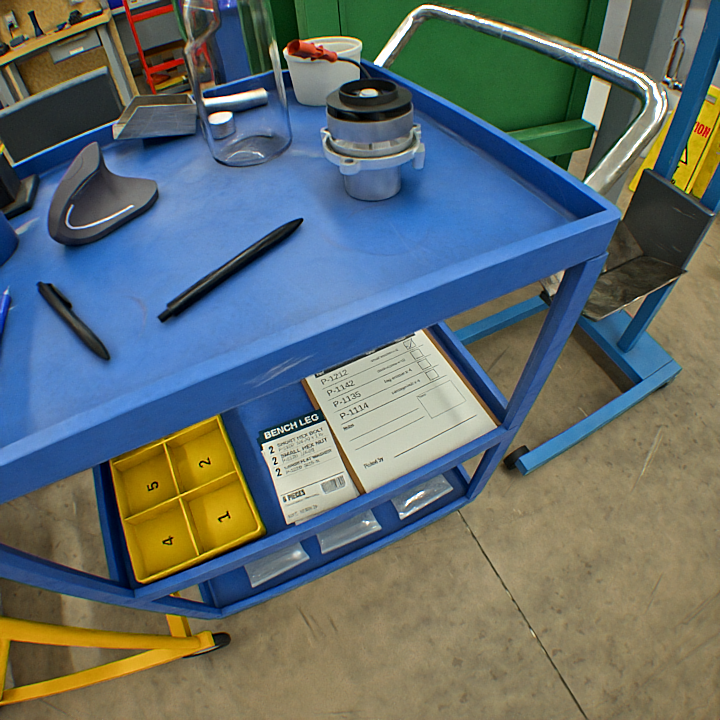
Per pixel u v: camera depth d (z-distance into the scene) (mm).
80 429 207
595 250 308
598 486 1036
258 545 493
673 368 1106
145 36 2380
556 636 825
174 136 496
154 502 556
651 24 782
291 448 600
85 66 2271
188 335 281
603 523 974
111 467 559
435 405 627
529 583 909
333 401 642
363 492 554
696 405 1146
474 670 802
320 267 313
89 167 333
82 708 747
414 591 925
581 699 728
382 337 267
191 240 347
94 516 1067
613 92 995
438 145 422
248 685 806
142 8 2204
